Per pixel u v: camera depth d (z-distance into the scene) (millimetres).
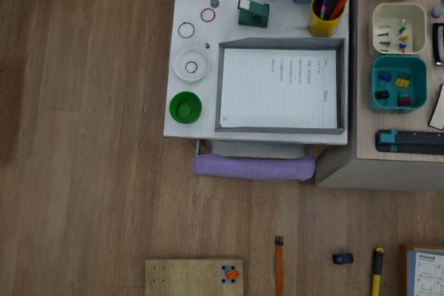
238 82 954
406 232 1579
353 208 1610
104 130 1750
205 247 1634
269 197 1645
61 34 1842
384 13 917
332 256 1577
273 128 885
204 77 971
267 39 922
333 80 936
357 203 1612
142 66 1784
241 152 1382
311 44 938
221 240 1633
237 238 1629
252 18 956
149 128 1735
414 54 863
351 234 1595
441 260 1529
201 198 1667
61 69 1814
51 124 1775
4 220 1722
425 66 854
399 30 919
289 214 1627
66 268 1667
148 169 1706
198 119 955
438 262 1529
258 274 1600
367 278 1563
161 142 1720
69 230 1692
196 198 1669
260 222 1632
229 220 1643
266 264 1603
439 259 1530
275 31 975
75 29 1840
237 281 1563
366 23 938
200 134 949
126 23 1824
